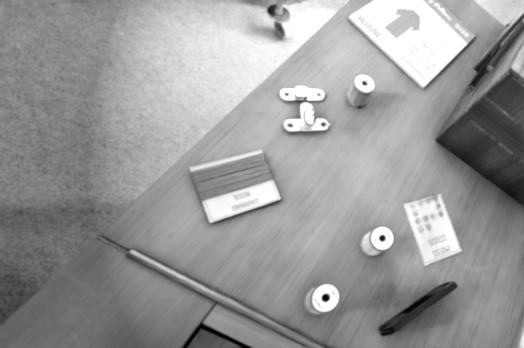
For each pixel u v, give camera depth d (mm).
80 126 954
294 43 1335
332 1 1484
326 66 508
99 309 316
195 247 364
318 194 440
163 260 349
